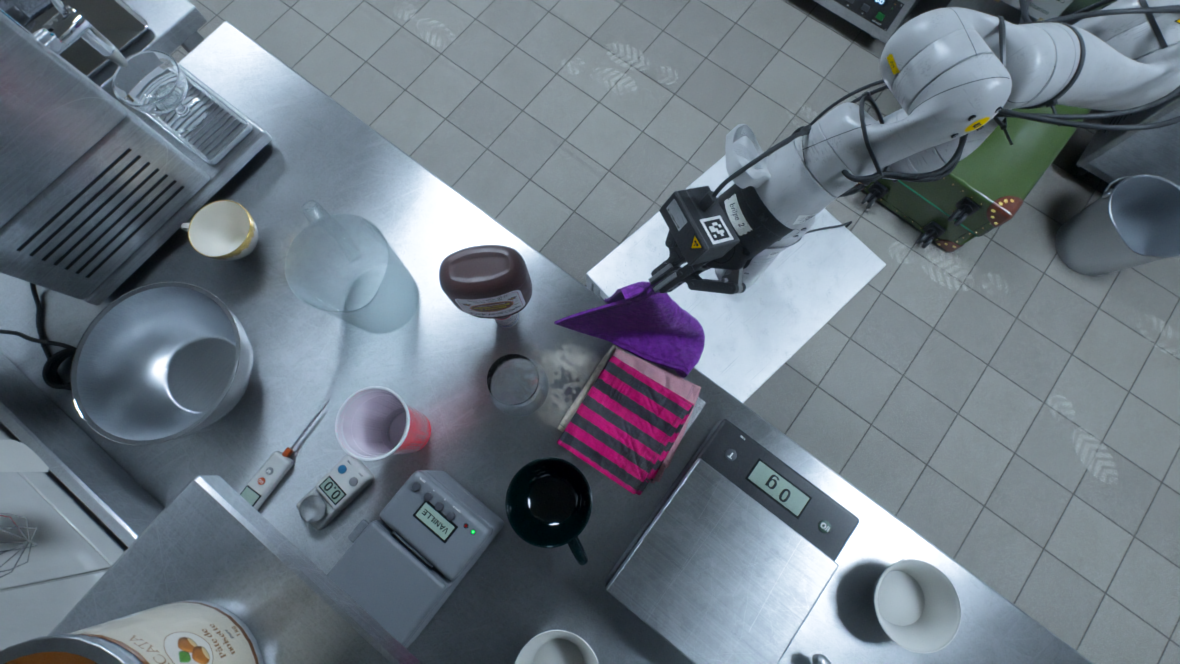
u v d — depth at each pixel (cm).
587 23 217.0
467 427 90.0
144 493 86.4
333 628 40.9
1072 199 198.5
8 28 62.9
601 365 91.7
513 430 89.8
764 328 113.3
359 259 97.1
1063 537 170.6
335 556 85.2
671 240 64.7
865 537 85.8
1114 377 182.8
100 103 75.0
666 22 217.1
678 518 79.4
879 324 187.2
